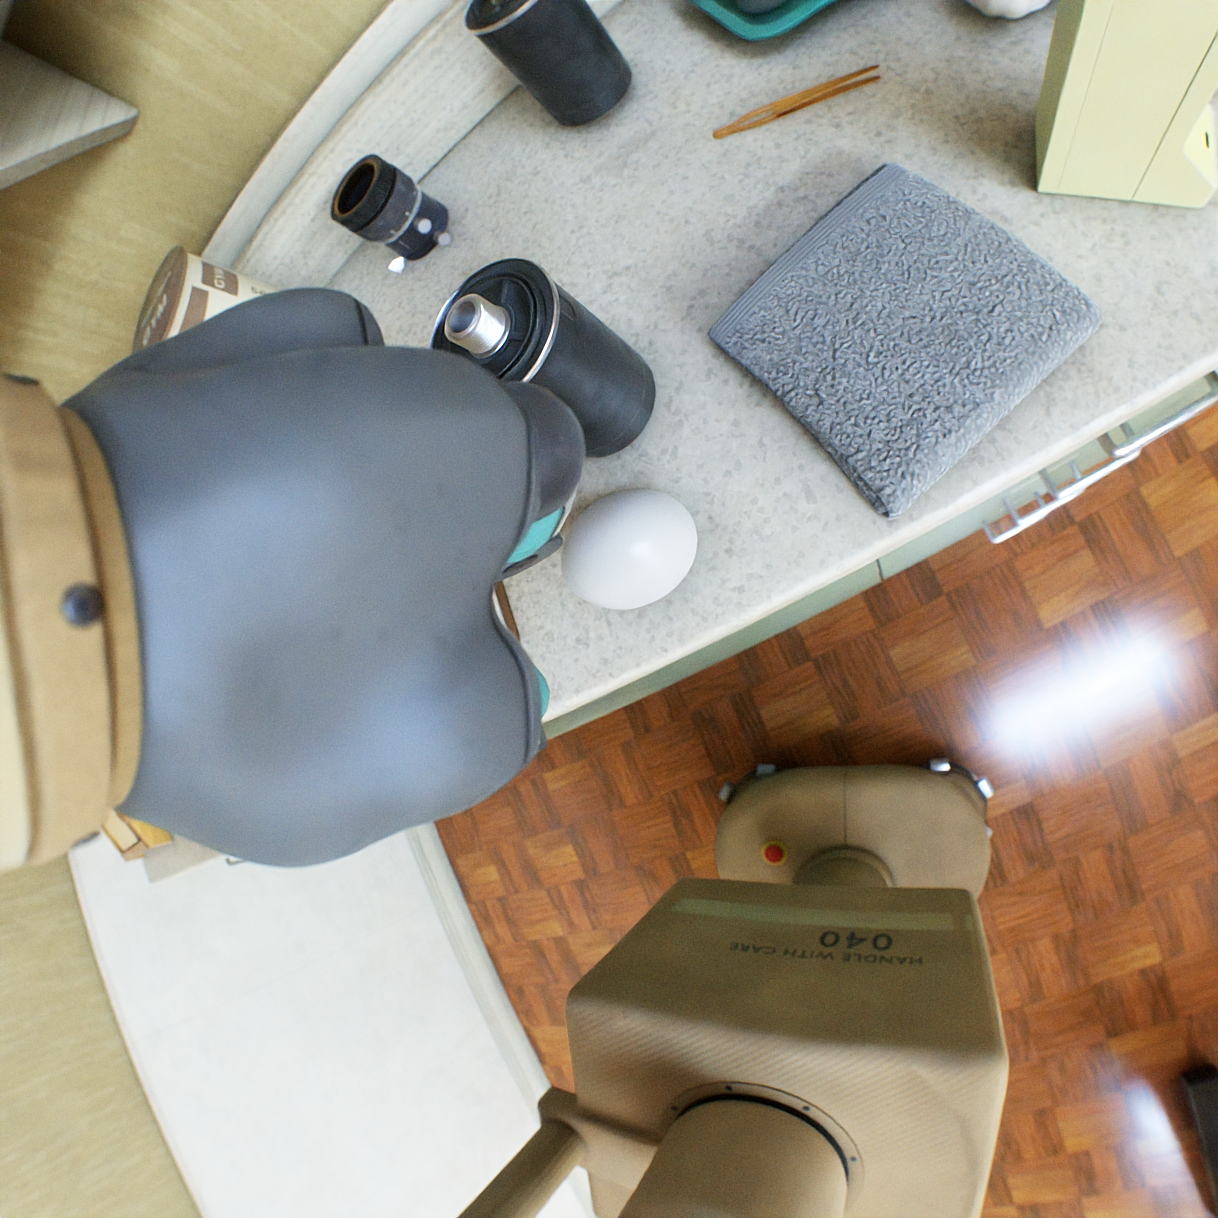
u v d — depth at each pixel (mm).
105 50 247
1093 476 389
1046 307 201
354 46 329
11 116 200
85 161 309
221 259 464
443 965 1444
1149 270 186
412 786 72
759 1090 332
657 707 1301
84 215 348
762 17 282
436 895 1556
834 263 253
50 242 349
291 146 392
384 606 65
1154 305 187
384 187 368
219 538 51
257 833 64
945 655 984
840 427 259
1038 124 196
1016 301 208
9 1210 457
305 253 479
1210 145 149
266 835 64
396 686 71
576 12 263
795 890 569
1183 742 729
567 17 262
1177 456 738
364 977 1242
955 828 749
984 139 223
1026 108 208
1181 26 101
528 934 1491
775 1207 237
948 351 228
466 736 74
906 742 1018
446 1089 1217
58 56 232
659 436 331
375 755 69
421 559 66
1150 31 108
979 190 228
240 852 66
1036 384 214
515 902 1514
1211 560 708
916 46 235
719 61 303
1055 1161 743
